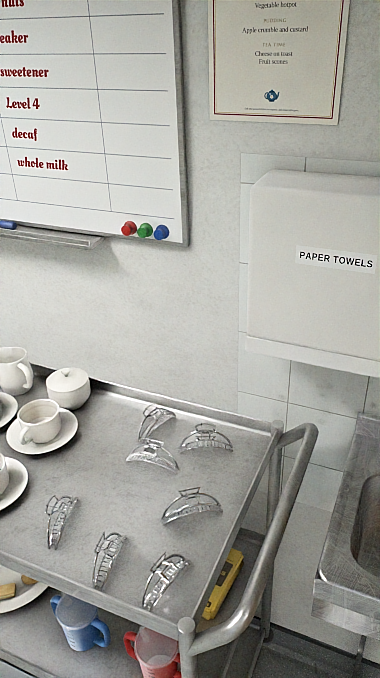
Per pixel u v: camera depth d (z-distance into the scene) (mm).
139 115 950
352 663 1492
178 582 848
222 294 1078
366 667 1475
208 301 1100
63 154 1053
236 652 1432
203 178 974
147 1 852
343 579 822
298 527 1315
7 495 1004
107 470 1057
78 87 971
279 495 1287
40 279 1261
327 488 1215
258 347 968
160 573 811
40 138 1056
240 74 859
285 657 1577
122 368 1295
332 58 796
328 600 839
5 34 979
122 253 1129
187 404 1182
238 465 1056
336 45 786
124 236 1090
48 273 1242
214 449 1096
